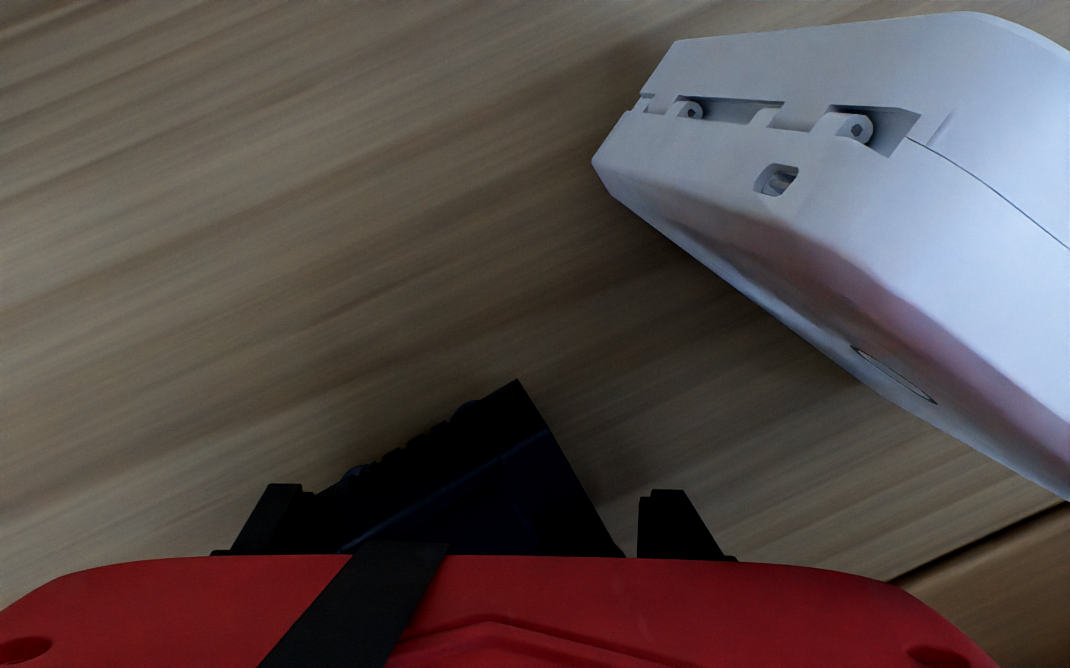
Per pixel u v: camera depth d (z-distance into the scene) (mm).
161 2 194
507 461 183
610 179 191
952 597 241
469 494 183
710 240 153
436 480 185
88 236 199
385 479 193
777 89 140
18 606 119
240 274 205
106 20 193
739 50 163
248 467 212
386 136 204
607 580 125
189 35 195
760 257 132
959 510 237
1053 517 243
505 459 183
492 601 118
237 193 202
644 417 222
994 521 239
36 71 193
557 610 116
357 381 212
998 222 108
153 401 207
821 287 119
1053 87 106
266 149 201
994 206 108
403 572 121
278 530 178
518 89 206
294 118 201
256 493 213
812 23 212
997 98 107
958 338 111
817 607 122
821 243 111
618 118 210
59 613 116
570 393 219
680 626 114
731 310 221
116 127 197
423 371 214
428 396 215
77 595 120
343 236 206
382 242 207
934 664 116
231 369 208
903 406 205
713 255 172
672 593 122
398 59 201
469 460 185
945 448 234
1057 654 248
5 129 194
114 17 193
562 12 204
